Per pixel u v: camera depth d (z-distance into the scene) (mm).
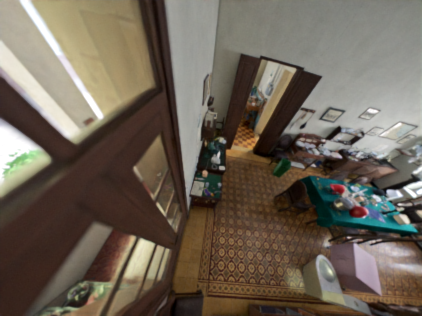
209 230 2314
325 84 2490
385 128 3128
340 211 2293
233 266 2020
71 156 230
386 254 2677
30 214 179
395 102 2647
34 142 183
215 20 1744
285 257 2257
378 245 2784
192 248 2076
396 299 2153
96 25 389
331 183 2786
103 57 452
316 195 2541
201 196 1980
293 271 2135
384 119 2951
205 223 2383
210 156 2592
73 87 1171
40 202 187
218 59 2311
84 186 251
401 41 1960
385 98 2603
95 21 382
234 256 2115
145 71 477
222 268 1976
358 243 2697
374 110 2798
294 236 2550
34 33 884
